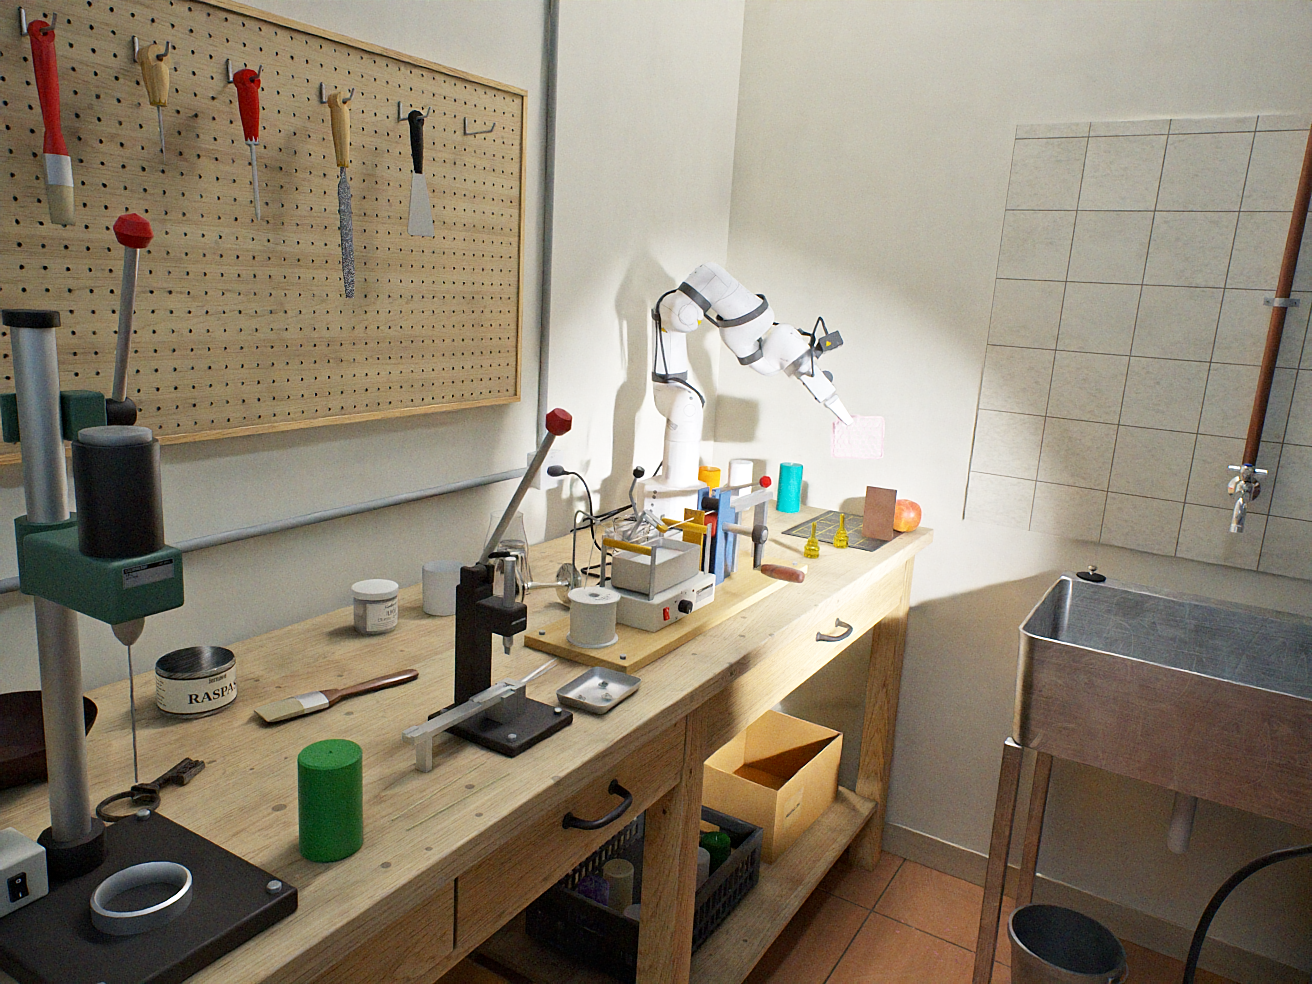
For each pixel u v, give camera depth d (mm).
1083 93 2087
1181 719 1682
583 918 1865
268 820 1004
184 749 1136
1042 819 2311
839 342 2085
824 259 2442
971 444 2322
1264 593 2056
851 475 2493
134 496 738
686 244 2399
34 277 1139
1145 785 2239
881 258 2366
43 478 798
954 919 2341
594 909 1778
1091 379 2158
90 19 1148
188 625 1401
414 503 1744
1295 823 1625
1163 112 2017
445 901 1026
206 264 1314
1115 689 1729
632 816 1359
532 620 1603
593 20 1955
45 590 780
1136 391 2115
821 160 2407
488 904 1093
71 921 813
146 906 834
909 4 2244
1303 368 1955
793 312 2508
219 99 1294
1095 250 2114
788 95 2426
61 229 1155
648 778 1373
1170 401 2084
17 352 775
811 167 2423
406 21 1559
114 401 842
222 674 1222
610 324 2176
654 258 2286
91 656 1289
